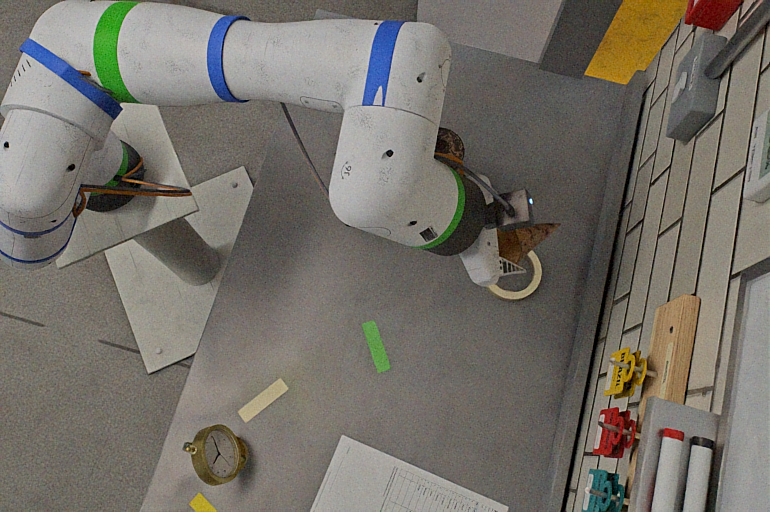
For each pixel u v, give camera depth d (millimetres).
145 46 823
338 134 1366
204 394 1226
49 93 839
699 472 618
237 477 1188
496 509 1175
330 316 1266
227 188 2254
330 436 1208
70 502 1999
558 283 1286
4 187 815
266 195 1330
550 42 1315
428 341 1255
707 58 949
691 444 641
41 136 836
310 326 1261
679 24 1238
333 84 769
